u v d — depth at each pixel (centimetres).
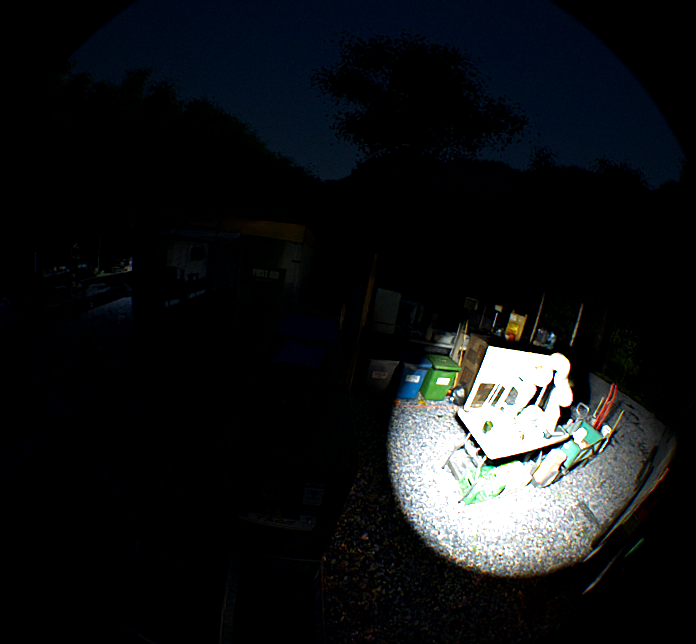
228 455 54.9
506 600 41.4
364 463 197.6
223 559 78.5
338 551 105.7
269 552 78.0
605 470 132.8
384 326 372.1
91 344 191.5
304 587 60.9
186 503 108.9
